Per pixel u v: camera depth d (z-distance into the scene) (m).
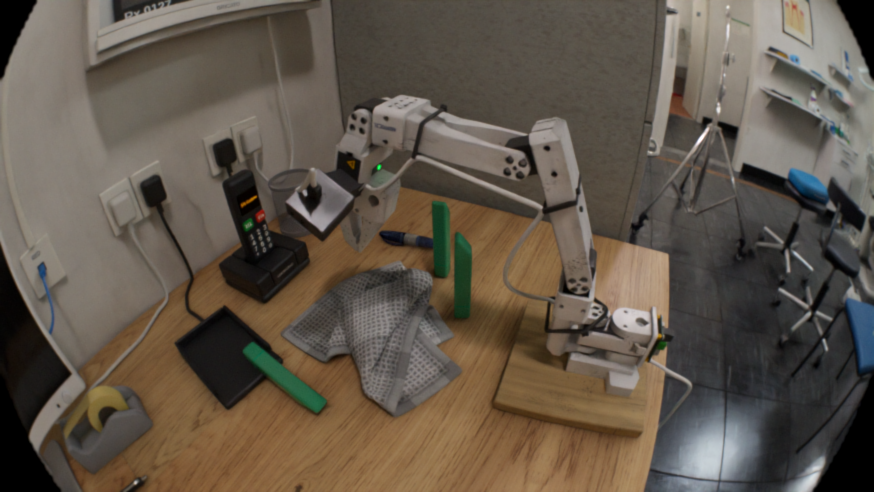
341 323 0.438
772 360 1.038
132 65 0.351
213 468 0.269
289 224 0.608
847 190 1.682
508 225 0.638
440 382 0.376
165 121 0.434
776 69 2.018
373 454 0.306
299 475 0.280
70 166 0.302
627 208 0.576
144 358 0.376
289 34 0.593
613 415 0.309
